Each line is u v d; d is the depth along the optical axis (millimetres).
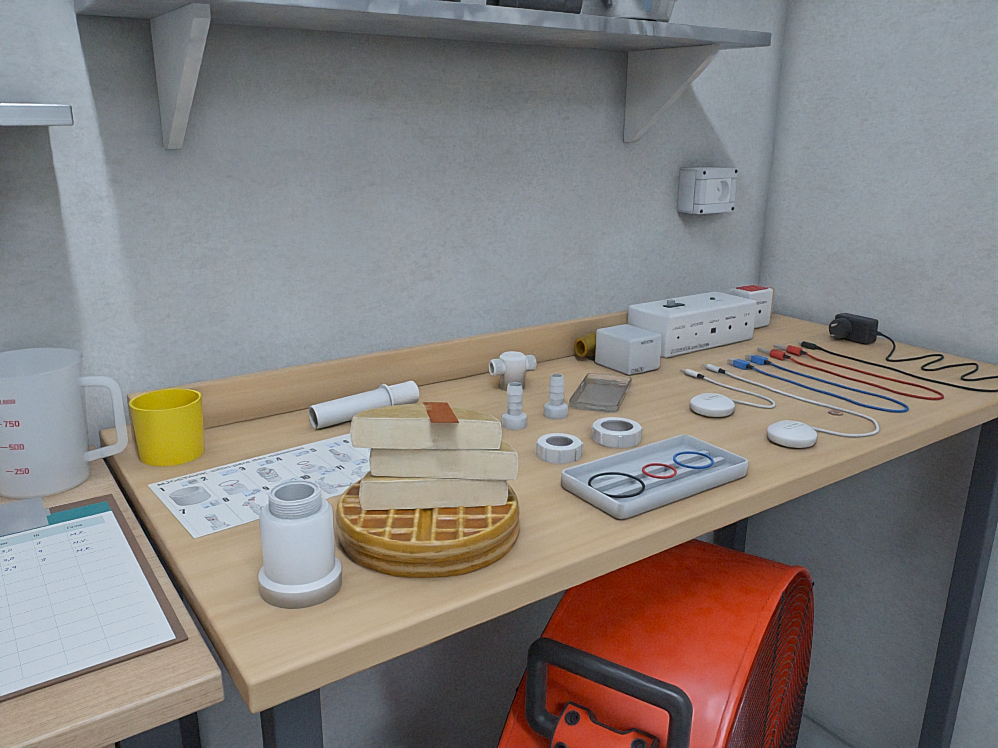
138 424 933
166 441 935
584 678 915
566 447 961
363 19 961
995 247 1353
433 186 1248
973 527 1374
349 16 933
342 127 1143
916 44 1404
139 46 975
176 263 1061
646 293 1570
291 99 1093
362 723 1434
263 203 1106
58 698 598
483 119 1269
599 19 1078
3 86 909
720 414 1103
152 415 922
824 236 1609
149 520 830
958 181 1384
